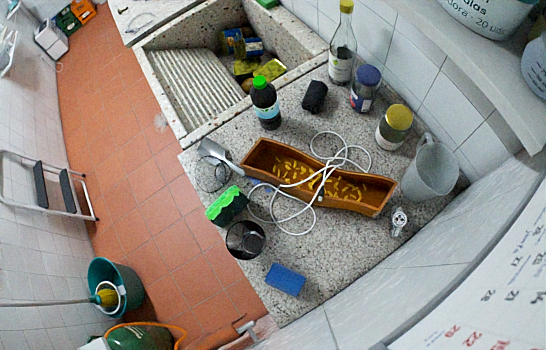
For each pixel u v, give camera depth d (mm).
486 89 228
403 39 574
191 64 1145
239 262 714
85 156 2012
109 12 2656
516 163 361
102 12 2698
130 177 1877
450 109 569
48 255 1262
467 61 232
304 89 840
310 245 702
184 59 1158
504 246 164
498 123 440
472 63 227
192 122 943
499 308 105
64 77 2416
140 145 1944
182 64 1130
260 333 786
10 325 722
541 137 190
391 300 300
